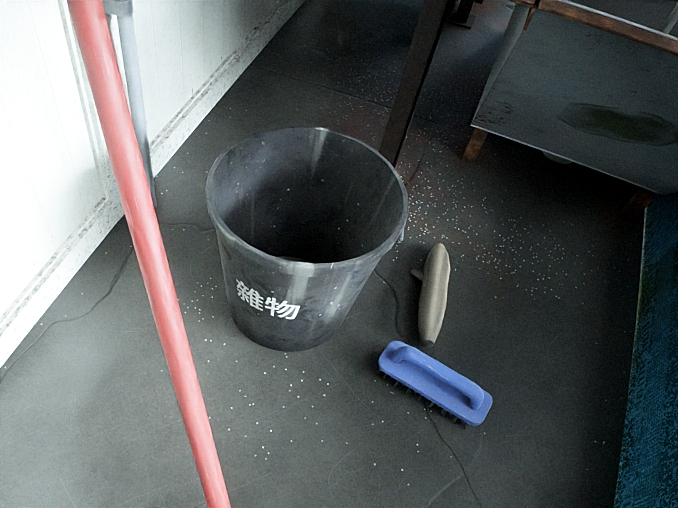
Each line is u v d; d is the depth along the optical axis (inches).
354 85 54.95
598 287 42.35
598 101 30.88
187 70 46.54
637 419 35.01
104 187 41.63
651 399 34.29
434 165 49.04
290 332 35.88
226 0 47.46
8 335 37.31
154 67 41.56
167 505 33.39
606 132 35.10
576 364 38.73
